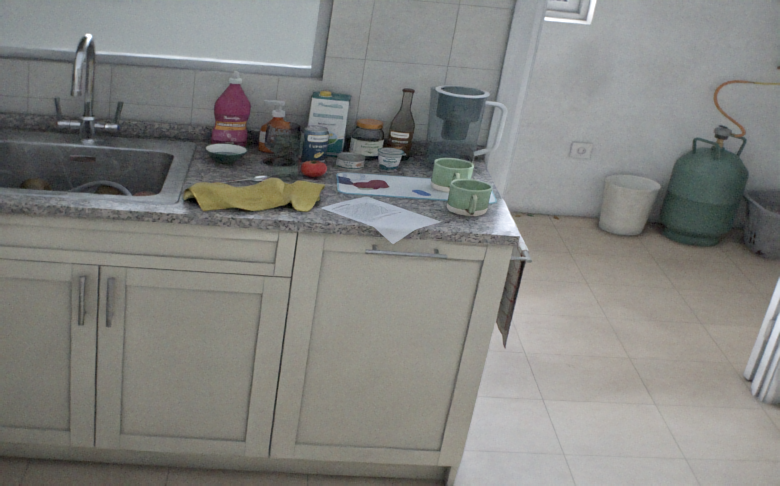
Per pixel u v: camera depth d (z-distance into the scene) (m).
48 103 3.002
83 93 2.993
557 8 4.836
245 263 2.599
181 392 2.773
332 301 2.668
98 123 2.924
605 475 3.106
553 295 4.279
